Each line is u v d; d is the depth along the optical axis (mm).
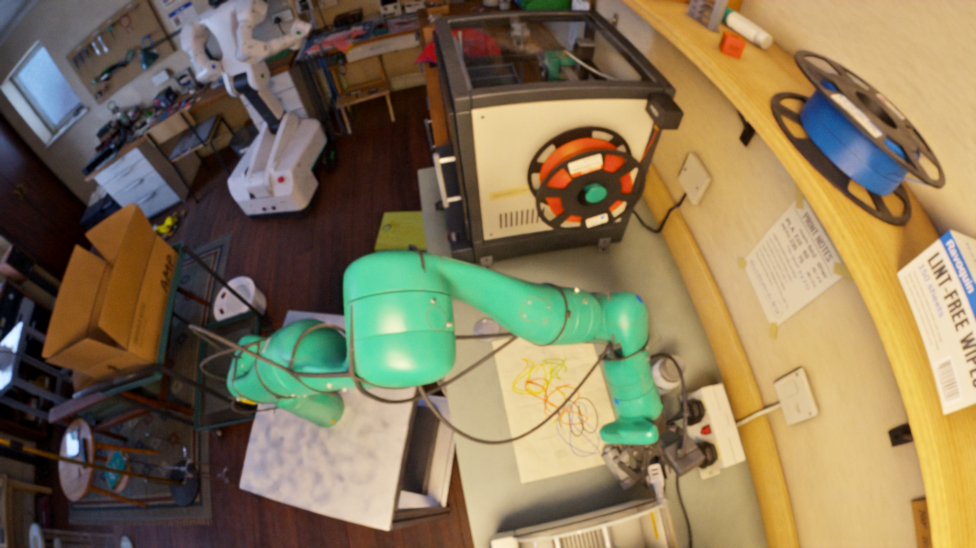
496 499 702
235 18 1050
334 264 1954
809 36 299
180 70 1624
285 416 826
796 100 292
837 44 263
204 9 1298
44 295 1762
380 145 2295
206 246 2051
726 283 723
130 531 1418
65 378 1587
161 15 1138
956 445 161
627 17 715
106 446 1215
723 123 572
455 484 1573
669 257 885
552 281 859
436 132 1052
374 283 268
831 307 453
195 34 1029
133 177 1770
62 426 1609
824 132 238
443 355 288
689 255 808
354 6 1776
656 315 830
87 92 1233
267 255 1998
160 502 1489
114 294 729
